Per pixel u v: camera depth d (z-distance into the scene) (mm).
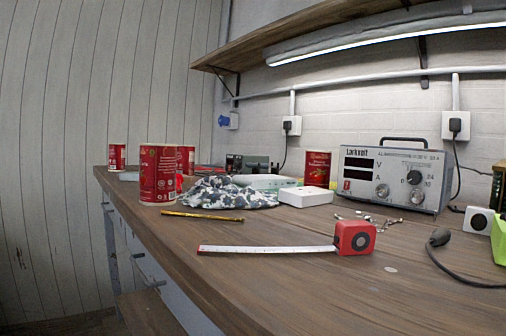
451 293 156
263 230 329
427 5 473
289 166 1095
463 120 541
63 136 1008
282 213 425
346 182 550
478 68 491
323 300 166
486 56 487
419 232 321
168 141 1402
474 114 537
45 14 833
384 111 758
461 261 212
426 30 504
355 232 247
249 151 1303
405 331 122
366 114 810
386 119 754
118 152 879
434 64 612
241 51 1020
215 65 1223
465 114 535
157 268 427
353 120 851
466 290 156
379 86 764
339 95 889
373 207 493
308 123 1008
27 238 910
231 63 1187
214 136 1564
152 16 1214
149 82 1276
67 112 1006
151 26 1223
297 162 1060
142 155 412
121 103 1189
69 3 899
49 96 934
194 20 1394
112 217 838
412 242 282
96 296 1161
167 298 399
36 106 898
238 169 934
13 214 861
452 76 557
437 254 238
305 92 1012
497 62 466
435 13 463
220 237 293
